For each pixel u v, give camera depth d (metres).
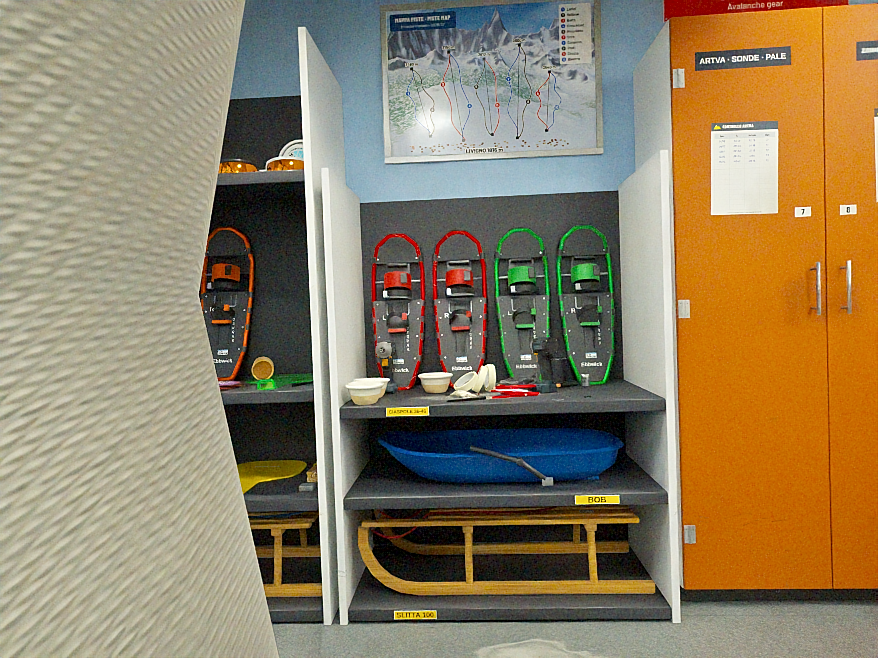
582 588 2.042
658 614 1.944
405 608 1.994
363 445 2.390
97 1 0.074
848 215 1.958
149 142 0.086
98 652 0.068
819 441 1.986
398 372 2.376
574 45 2.427
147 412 0.083
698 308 1.994
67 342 0.073
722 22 1.962
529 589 2.053
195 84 0.099
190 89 0.097
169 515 0.083
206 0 0.099
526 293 2.407
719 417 2.002
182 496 0.087
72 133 0.073
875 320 1.964
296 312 2.522
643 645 1.818
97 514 0.072
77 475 0.070
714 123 1.972
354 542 2.155
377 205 2.489
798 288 1.974
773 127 1.962
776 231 1.973
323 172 1.957
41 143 0.069
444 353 2.381
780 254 1.974
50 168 0.071
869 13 1.935
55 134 0.071
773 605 2.029
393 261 2.462
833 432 1.982
